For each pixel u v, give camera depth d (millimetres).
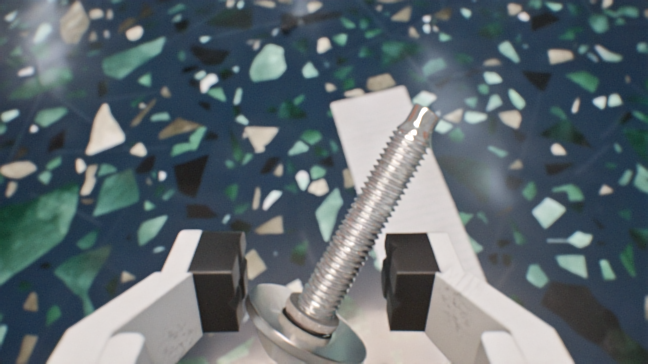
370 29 431
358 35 428
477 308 84
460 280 90
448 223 326
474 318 85
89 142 388
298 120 383
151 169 369
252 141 376
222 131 383
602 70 386
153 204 353
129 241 338
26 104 417
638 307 287
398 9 442
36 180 373
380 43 421
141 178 366
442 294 92
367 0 452
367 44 421
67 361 69
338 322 107
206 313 97
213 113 394
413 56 410
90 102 412
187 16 460
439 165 351
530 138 357
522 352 73
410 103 382
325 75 406
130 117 399
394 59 409
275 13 452
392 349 287
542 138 356
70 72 433
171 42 443
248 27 445
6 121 408
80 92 419
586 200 327
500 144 356
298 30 437
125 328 78
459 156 354
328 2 455
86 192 363
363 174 351
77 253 336
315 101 392
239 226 338
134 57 436
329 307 103
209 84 411
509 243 316
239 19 452
